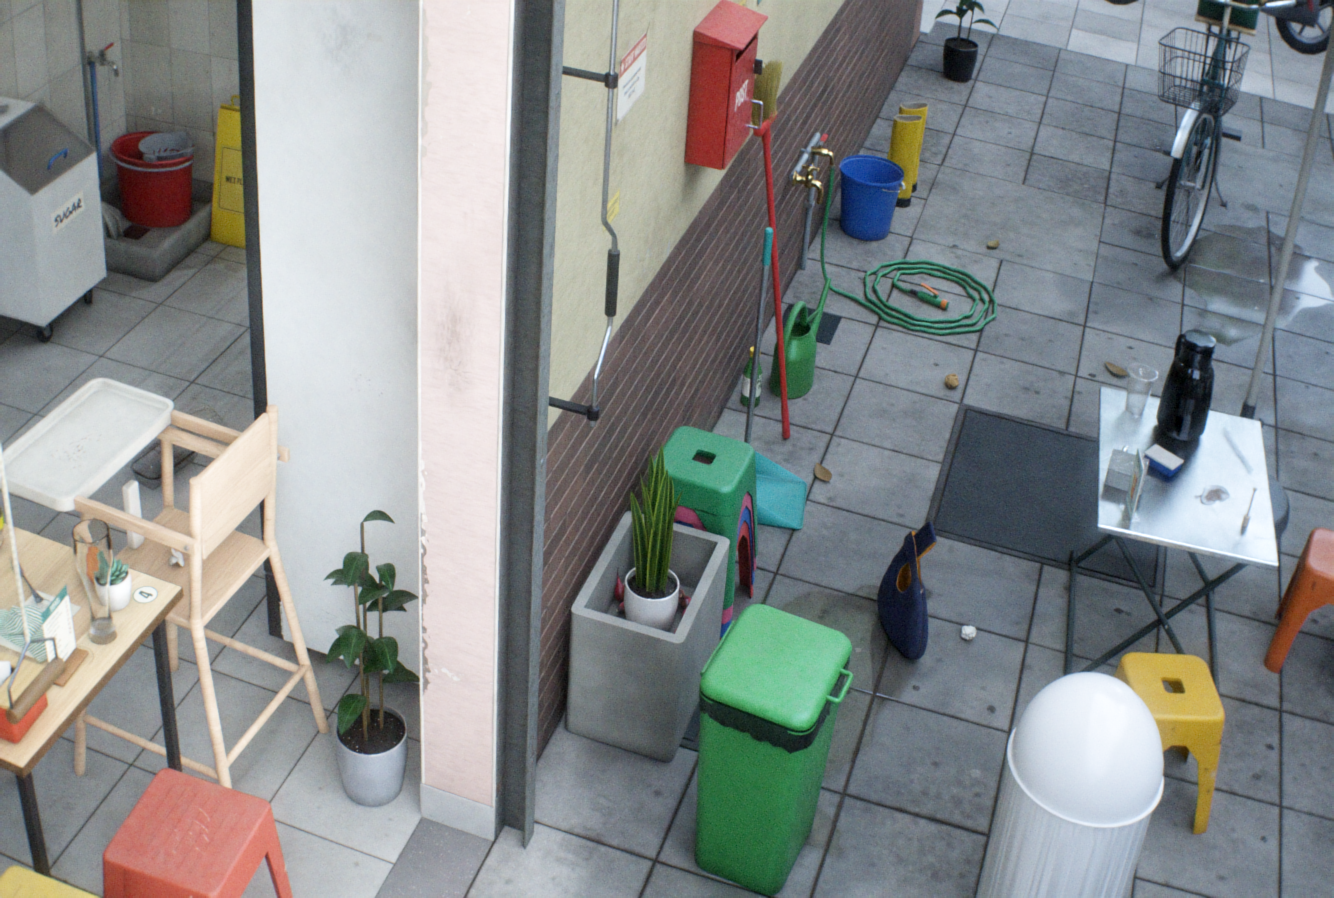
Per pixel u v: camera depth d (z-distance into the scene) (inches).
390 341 155.57
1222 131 283.84
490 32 122.04
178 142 255.57
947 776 171.62
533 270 132.40
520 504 143.06
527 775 154.17
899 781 170.52
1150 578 202.82
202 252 252.02
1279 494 215.92
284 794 161.59
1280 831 167.87
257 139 150.48
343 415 161.29
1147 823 138.78
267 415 149.84
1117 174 306.79
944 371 240.42
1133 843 138.06
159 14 252.53
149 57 256.66
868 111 307.28
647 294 175.46
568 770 168.20
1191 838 166.17
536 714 153.02
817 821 165.02
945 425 228.31
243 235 253.05
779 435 222.73
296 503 168.33
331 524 168.00
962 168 301.66
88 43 248.36
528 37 123.60
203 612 148.73
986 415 231.28
